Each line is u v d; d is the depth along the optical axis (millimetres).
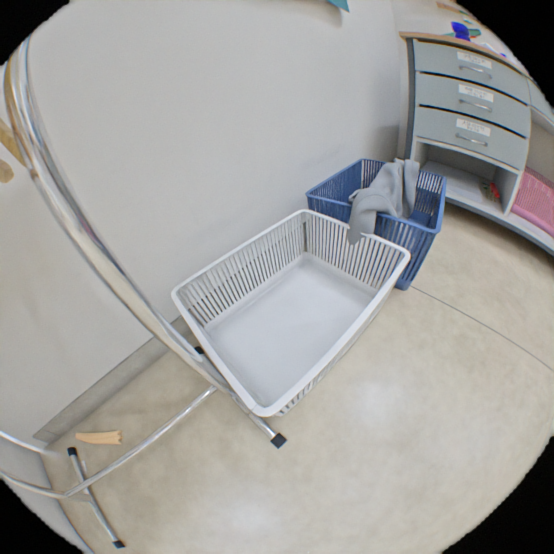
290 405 336
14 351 229
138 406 429
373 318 503
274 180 568
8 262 197
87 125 218
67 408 347
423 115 577
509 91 205
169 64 248
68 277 296
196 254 496
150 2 136
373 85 700
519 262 486
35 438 263
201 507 249
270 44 337
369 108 756
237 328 569
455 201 693
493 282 475
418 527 127
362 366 429
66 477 243
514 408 205
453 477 181
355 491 240
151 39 196
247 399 255
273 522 220
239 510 244
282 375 451
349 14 391
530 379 221
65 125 192
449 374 349
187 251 474
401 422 315
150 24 173
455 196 681
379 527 164
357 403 372
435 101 499
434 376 360
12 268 206
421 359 399
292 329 537
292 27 333
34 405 273
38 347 274
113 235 336
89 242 126
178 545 170
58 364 318
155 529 194
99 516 174
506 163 406
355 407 366
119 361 445
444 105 481
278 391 425
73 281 306
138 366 486
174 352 241
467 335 396
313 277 658
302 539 182
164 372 498
